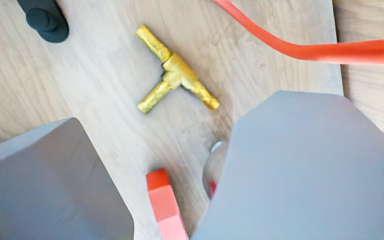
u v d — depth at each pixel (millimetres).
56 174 71
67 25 161
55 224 70
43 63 168
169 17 178
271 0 190
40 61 168
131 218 116
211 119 209
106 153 197
